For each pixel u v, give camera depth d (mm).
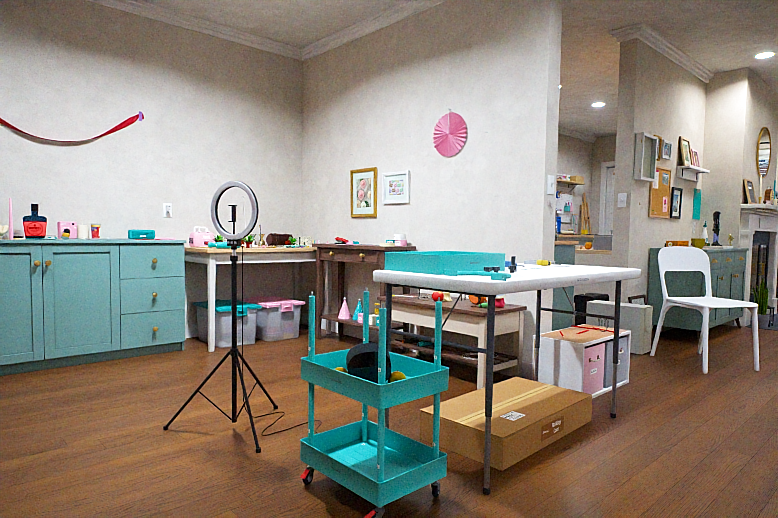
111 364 3405
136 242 3542
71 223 3541
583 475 1924
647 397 2874
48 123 3555
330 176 4629
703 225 5322
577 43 4572
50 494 1730
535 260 2848
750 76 5218
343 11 3984
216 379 3097
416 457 1839
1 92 3372
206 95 4293
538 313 2826
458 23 3514
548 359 2887
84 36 3675
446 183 3631
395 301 3391
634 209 4334
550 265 2659
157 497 1720
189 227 4253
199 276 4332
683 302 3560
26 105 3466
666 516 1650
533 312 3149
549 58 3039
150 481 1829
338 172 4541
